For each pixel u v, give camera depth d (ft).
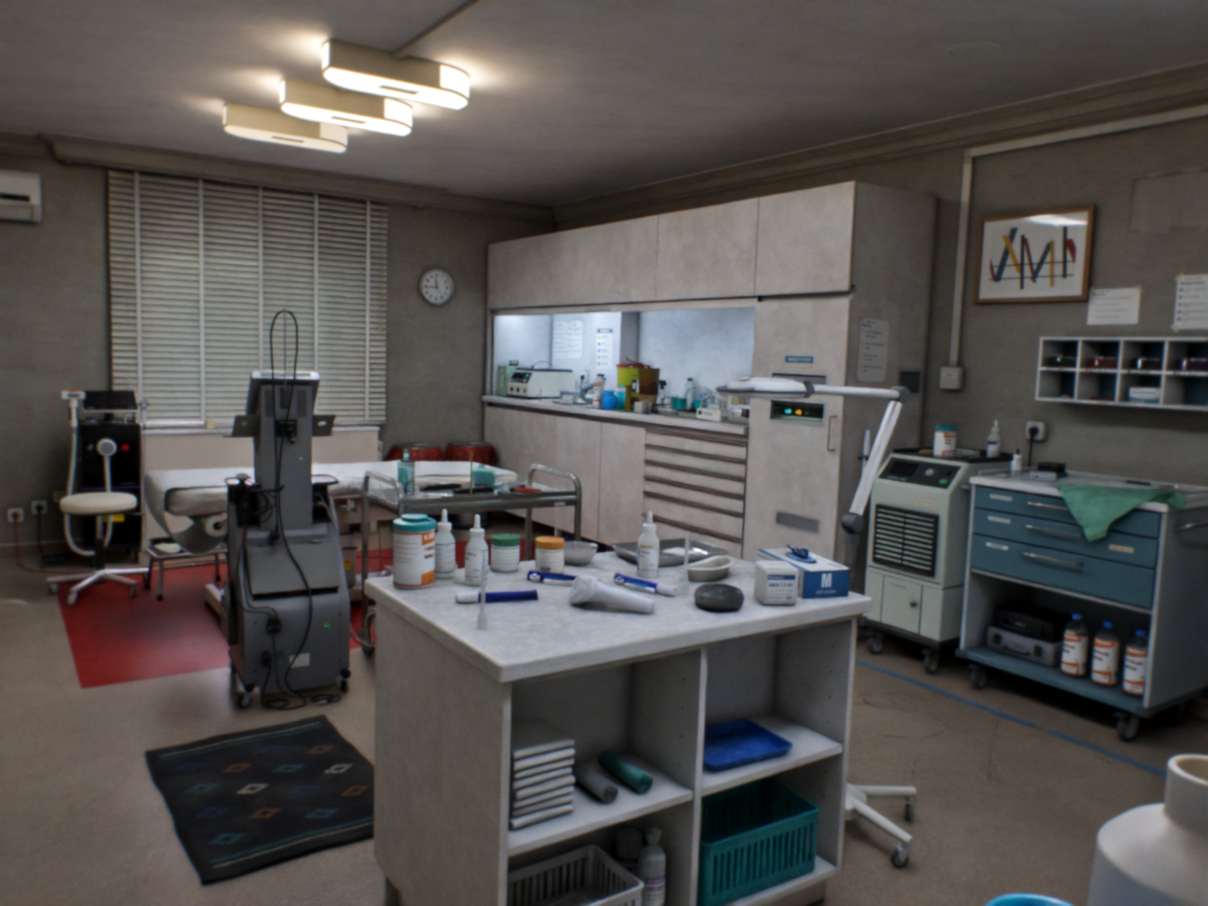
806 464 14.952
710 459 16.862
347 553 15.819
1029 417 13.859
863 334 14.384
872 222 14.246
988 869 8.225
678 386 20.604
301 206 21.128
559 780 6.043
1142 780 10.128
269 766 9.729
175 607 15.466
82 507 15.429
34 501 18.678
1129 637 12.554
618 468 19.286
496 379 24.220
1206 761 2.177
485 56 12.259
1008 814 9.252
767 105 14.157
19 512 18.541
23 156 18.067
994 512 12.422
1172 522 10.746
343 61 11.854
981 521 12.587
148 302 19.320
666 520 17.914
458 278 23.486
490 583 7.266
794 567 6.929
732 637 6.427
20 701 11.271
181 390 19.936
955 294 14.763
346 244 21.554
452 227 23.252
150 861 7.907
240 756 9.941
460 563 19.357
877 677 13.173
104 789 9.142
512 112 15.076
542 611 6.527
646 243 18.261
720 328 19.392
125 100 15.140
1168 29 10.483
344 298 21.659
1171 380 11.808
